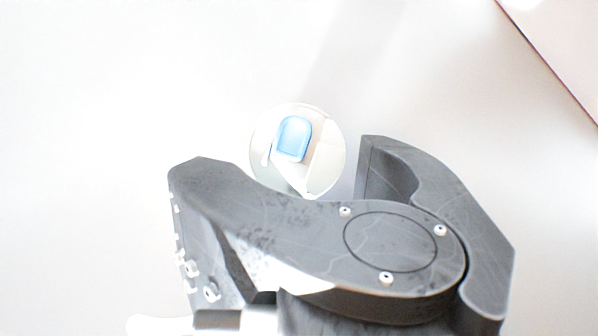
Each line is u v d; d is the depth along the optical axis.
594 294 0.283
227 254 0.121
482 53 0.290
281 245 0.108
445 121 0.289
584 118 0.287
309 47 0.293
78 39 0.296
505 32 0.290
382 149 0.173
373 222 0.120
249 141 0.224
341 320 0.101
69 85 0.295
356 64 0.292
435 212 0.126
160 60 0.294
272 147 0.218
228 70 0.293
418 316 0.099
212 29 0.295
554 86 0.288
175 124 0.292
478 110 0.289
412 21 0.292
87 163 0.293
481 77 0.290
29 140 0.294
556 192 0.286
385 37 0.292
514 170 0.287
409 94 0.290
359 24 0.293
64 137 0.294
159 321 0.118
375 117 0.290
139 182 0.291
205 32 0.295
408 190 0.155
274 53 0.293
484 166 0.287
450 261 0.106
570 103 0.288
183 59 0.294
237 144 0.291
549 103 0.288
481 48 0.290
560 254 0.284
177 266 0.289
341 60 0.292
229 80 0.293
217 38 0.294
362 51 0.292
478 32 0.291
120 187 0.292
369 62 0.292
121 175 0.292
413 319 0.099
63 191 0.292
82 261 0.290
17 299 0.290
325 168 0.215
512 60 0.290
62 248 0.291
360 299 0.097
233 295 0.128
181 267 0.180
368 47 0.292
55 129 0.294
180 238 0.161
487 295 0.096
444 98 0.290
